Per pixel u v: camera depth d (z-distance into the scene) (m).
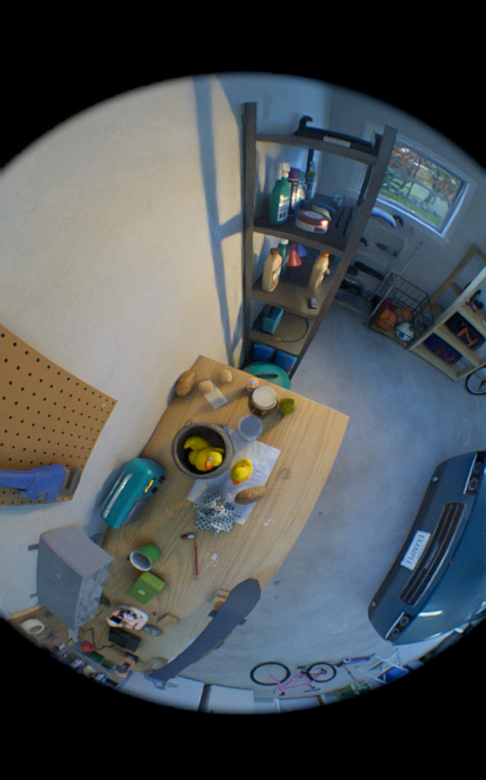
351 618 0.889
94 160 0.080
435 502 0.932
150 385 0.577
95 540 0.486
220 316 0.827
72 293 0.223
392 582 0.766
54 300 0.198
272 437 0.697
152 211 0.256
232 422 0.716
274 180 0.526
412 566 0.711
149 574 0.478
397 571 0.815
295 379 1.742
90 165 0.083
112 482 0.544
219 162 0.269
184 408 0.733
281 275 0.950
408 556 0.819
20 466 0.192
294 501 0.621
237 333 1.158
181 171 0.224
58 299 0.204
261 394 0.597
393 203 0.900
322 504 1.389
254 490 0.592
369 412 1.636
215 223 0.445
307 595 1.079
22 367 0.174
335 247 0.521
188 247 0.419
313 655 0.655
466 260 0.792
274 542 0.570
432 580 0.473
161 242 0.334
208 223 0.421
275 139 0.212
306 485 0.639
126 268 0.299
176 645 0.337
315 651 0.693
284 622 0.956
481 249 0.577
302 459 0.670
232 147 0.244
